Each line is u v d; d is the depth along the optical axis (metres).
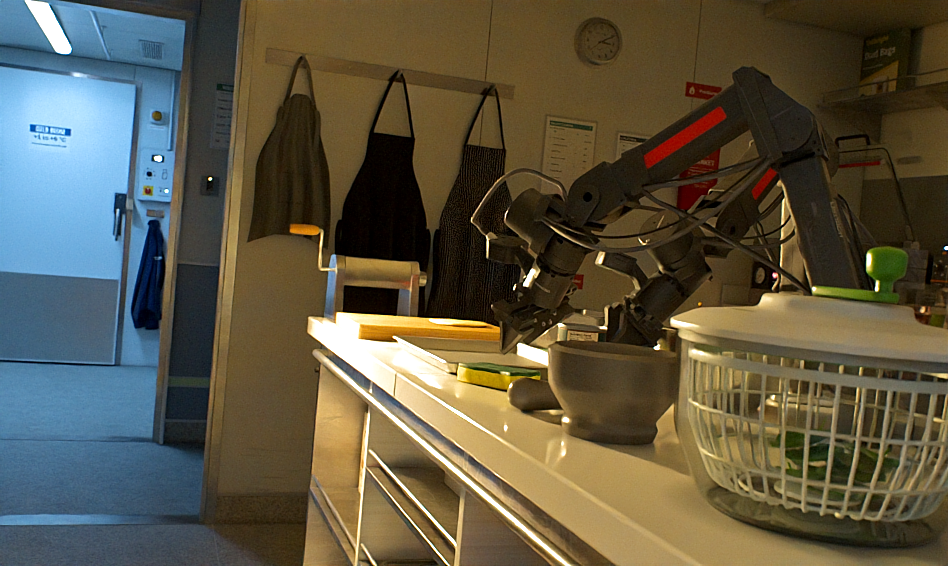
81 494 3.543
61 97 6.474
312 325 2.187
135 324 6.773
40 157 6.453
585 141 3.712
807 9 3.787
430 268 3.542
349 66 3.398
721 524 0.715
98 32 5.292
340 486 2.255
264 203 3.298
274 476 3.397
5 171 6.389
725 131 1.118
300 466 3.426
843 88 3.889
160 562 2.906
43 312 6.513
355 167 3.429
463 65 3.538
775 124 1.074
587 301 3.759
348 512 2.053
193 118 4.473
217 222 4.535
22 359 6.488
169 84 6.779
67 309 6.561
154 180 6.712
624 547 0.705
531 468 0.886
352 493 2.211
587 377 0.979
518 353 1.796
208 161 4.505
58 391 5.565
